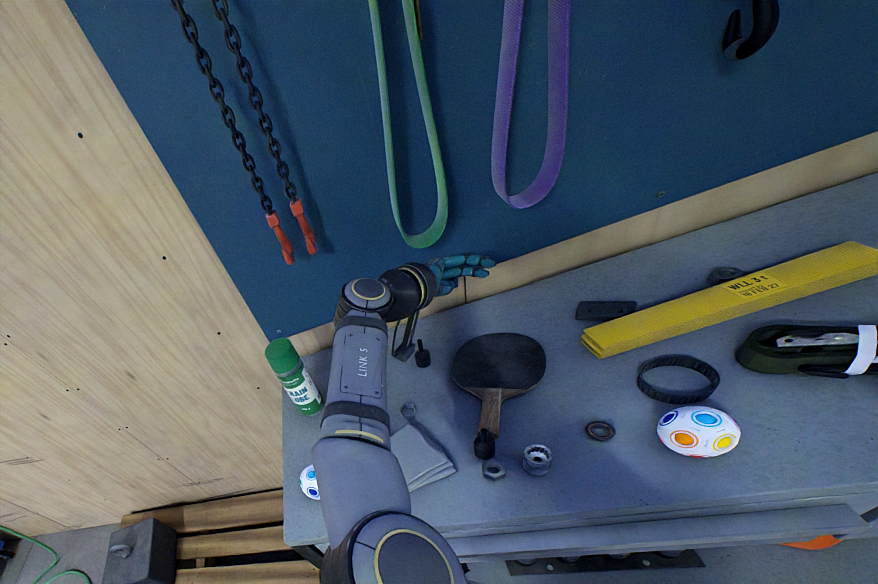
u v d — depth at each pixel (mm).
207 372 1093
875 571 767
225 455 1479
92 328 984
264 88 557
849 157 589
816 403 462
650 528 511
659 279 653
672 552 886
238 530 1752
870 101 525
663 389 550
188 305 904
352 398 341
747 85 521
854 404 446
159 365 1082
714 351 548
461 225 697
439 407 708
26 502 2037
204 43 522
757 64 503
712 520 487
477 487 591
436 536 258
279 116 583
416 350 818
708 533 482
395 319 464
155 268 828
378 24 443
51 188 706
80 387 1189
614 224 692
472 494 588
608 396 579
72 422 1359
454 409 690
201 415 1270
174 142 620
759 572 838
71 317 958
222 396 1179
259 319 906
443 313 845
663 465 497
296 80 547
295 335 958
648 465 505
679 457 494
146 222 746
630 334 589
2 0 511
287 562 1414
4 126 630
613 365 603
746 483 450
